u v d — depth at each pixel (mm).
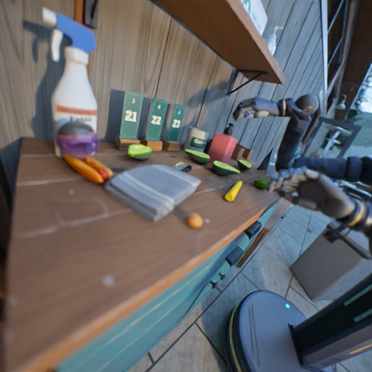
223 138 608
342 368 801
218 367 701
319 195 300
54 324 109
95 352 213
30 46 328
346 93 4364
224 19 422
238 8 377
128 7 410
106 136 580
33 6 298
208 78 760
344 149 3400
